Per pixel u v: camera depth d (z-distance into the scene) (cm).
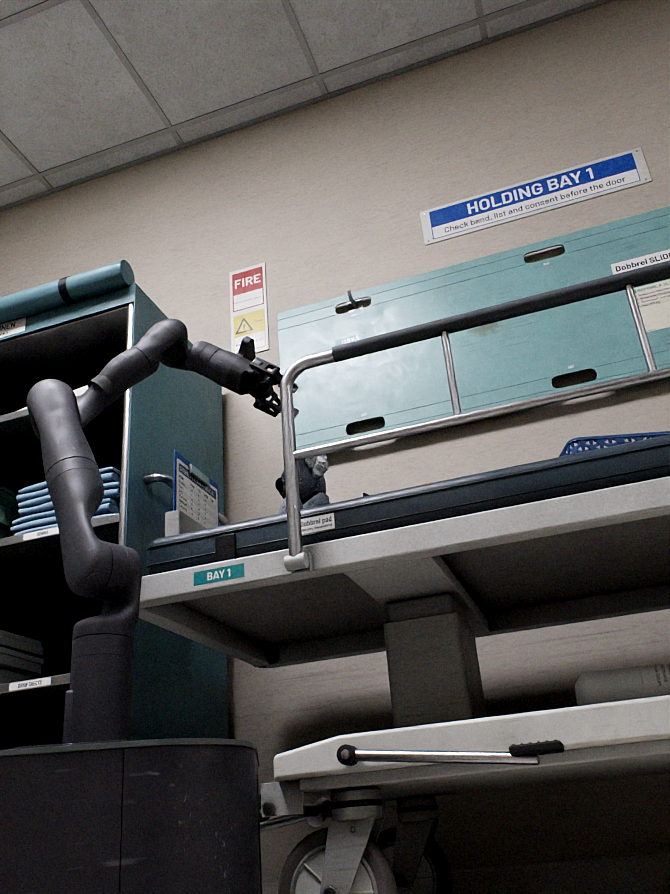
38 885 91.5
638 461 133.0
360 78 299.6
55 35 275.2
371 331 253.4
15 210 341.8
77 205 329.7
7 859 92.4
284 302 274.1
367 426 244.6
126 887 91.9
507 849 187.9
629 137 254.4
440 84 289.8
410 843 168.5
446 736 129.2
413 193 274.2
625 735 120.9
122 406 215.2
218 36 280.0
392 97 295.1
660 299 225.3
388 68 296.6
